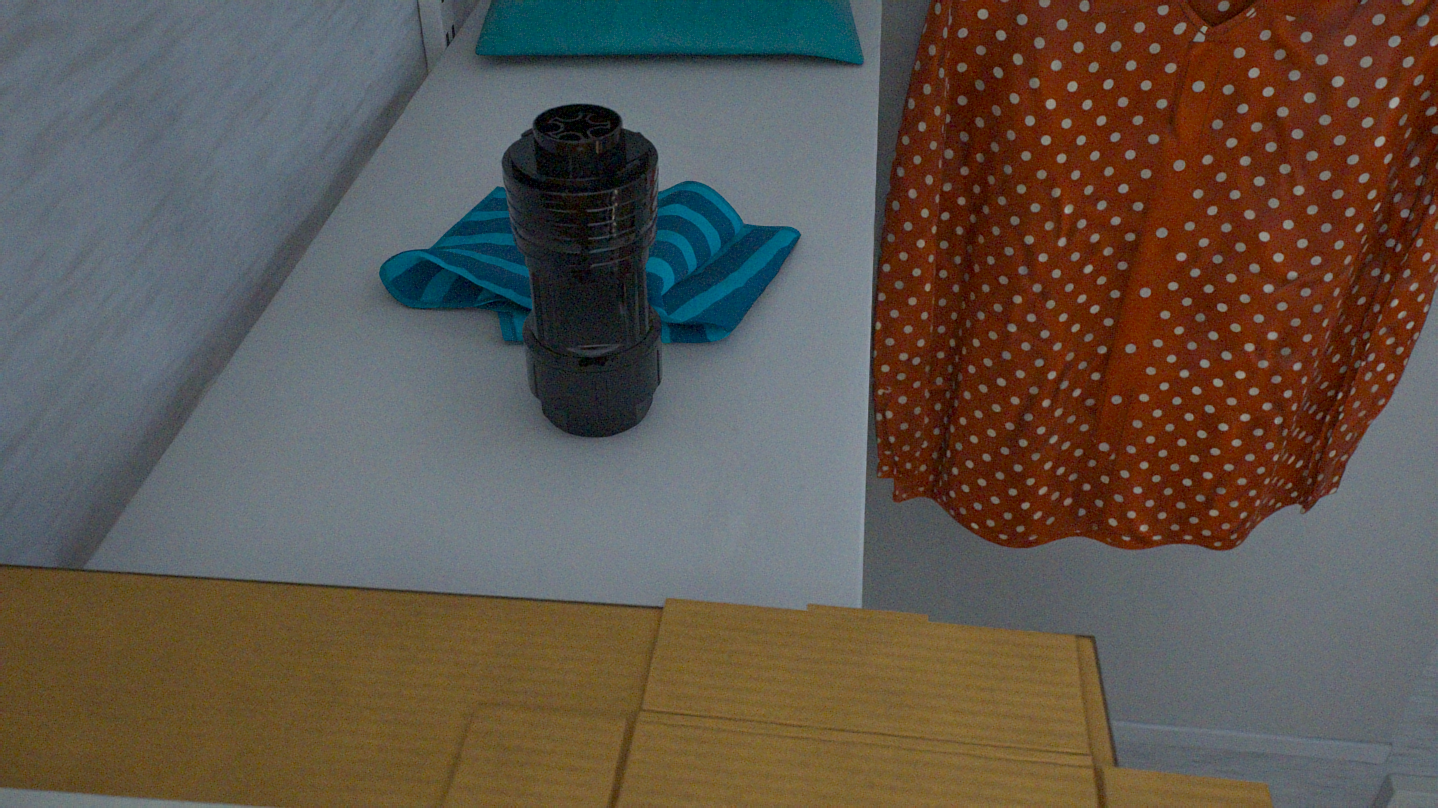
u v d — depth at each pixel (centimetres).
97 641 34.6
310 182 61.4
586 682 33.5
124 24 45.1
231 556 42.3
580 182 40.6
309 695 33.2
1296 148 102.9
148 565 42.0
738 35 72.6
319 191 62.5
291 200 59.4
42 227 41.3
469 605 35.6
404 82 73.3
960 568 148.4
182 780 31.1
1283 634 149.1
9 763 31.6
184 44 49.2
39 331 41.5
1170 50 99.8
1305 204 104.9
